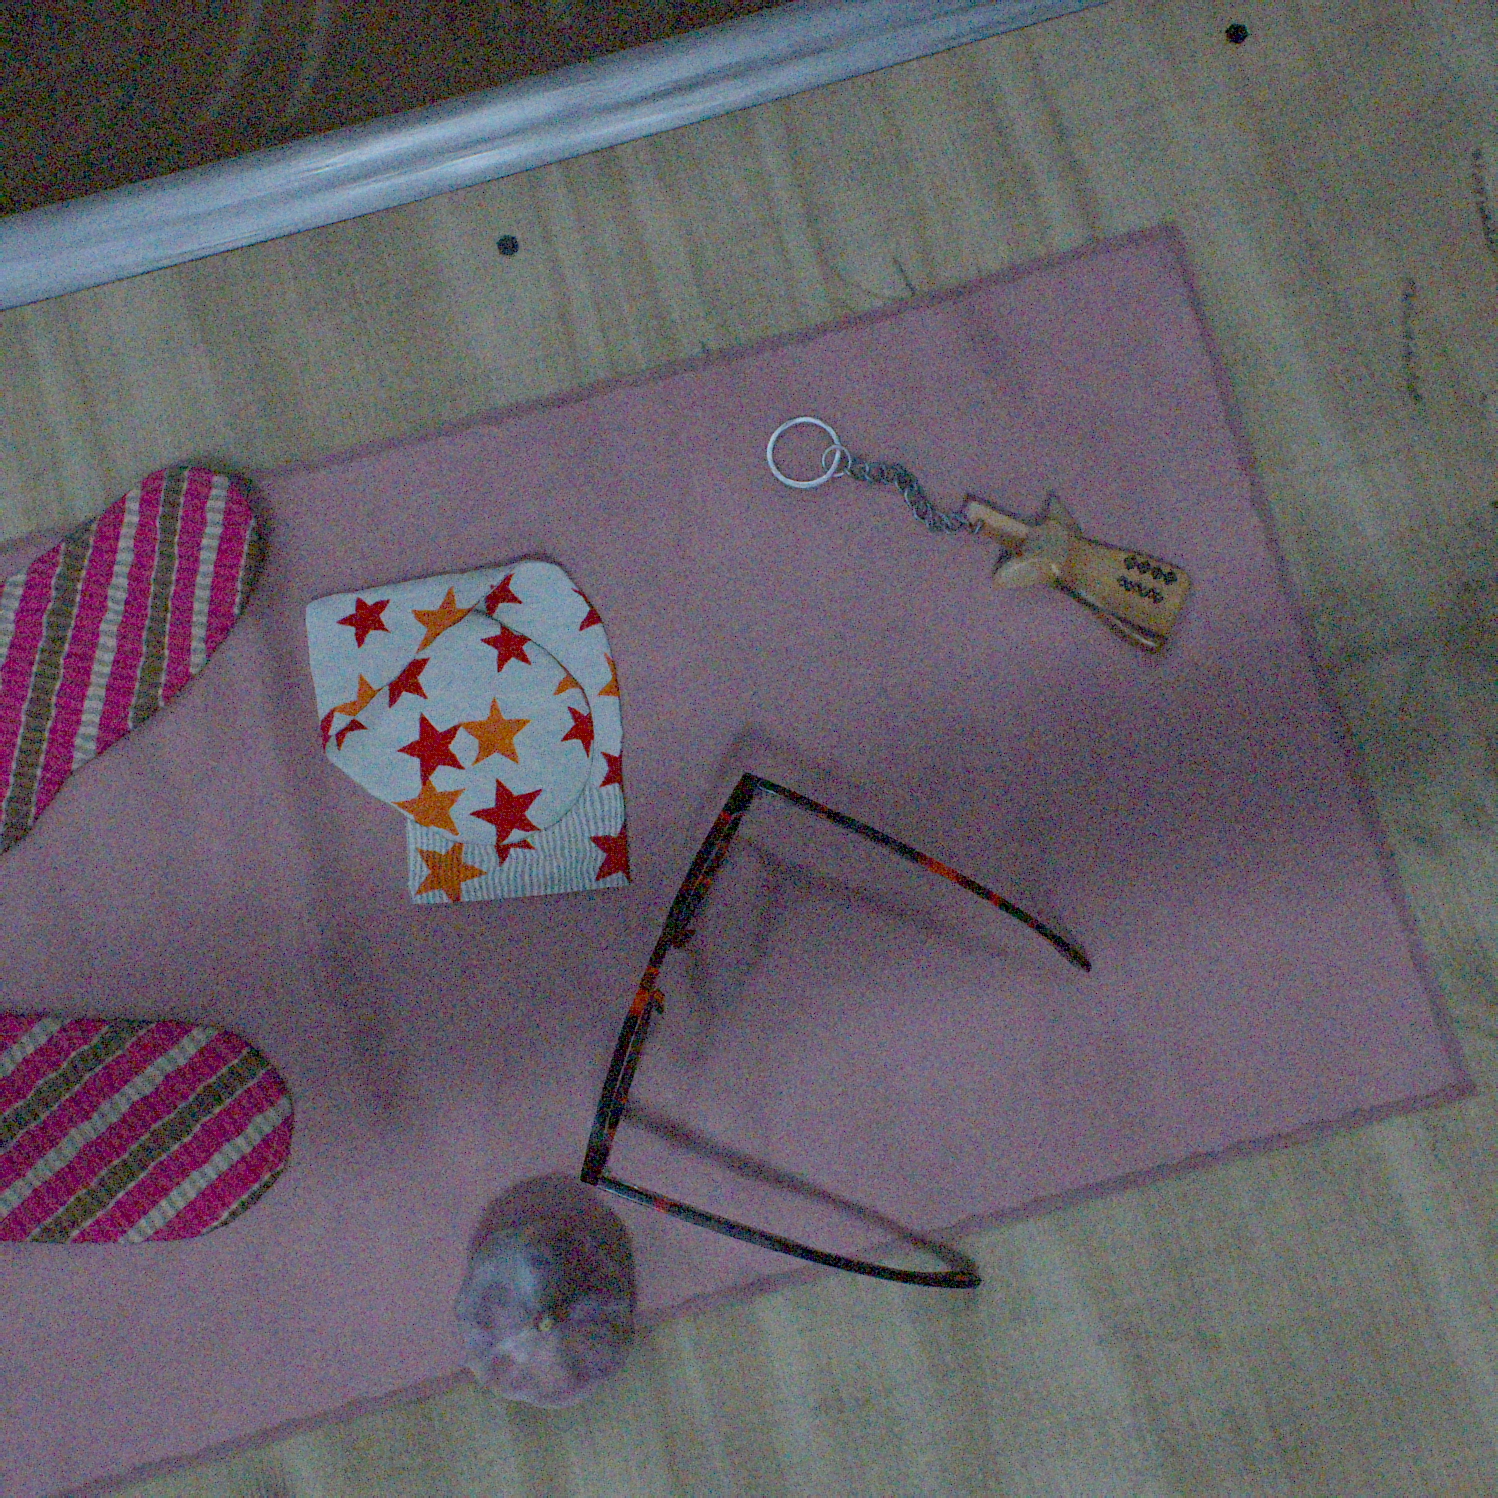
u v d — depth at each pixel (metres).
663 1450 0.481
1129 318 0.535
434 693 0.519
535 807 0.511
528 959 0.507
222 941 0.512
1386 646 0.514
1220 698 0.512
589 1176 0.450
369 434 0.541
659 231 0.549
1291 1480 0.473
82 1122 0.497
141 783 0.522
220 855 0.516
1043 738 0.512
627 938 0.507
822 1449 0.480
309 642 0.516
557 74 0.559
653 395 0.538
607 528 0.531
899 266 0.543
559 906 0.509
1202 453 0.526
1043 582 0.513
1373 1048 0.491
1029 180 0.546
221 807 0.517
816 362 0.538
